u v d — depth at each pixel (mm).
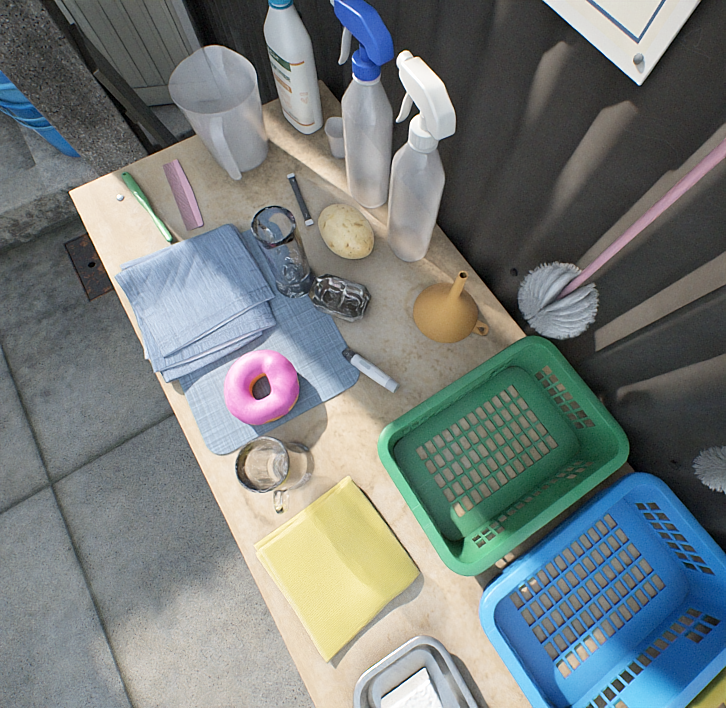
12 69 745
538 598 455
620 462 439
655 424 456
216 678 1046
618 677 422
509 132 411
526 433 514
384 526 469
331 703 425
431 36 438
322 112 686
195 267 562
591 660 437
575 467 475
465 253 608
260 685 1043
